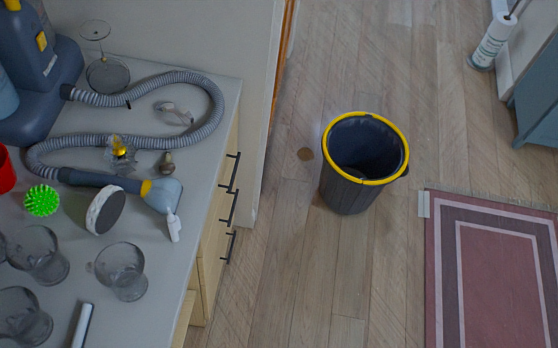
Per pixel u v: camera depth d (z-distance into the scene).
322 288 1.917
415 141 2.369
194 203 1.049
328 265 1.972
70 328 0.885
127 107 1.166
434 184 2.245
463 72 2.668
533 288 2.014
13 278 0.921
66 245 0.968
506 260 2.069
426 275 1.991
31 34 0.949
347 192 1.905
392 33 2.774
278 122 2.336
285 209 2.087
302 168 2.210
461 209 2.182
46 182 1.036
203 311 1.626
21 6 0.920
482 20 2.929
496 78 2.670
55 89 1.084
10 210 0.994
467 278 2.004
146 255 0.975
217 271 1.649
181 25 1.136
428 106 2.503
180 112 1.112
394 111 2.458
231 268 1.919
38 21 0.965
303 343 1.796
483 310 1.938
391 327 1.865
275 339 1.792
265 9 1.058
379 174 2.092
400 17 2.858
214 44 1.170
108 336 0.885
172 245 0.993
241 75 1.248
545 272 2.060
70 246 0.967
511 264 2.062
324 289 1.916
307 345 1.794
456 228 2.126
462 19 2.912
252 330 1.800
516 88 2.464
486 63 2.652
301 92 2.456
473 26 2.889
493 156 2.374
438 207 2.173
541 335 1.909
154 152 1.107
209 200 1.062
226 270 1.912
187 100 1.199
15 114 1.024
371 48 2.687
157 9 1.106
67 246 0.967
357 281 1.949
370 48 2.686
